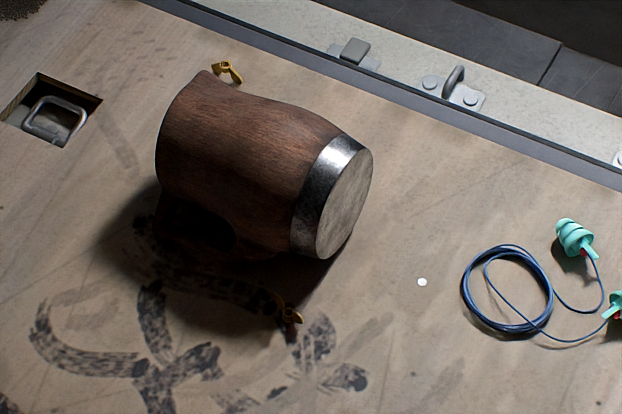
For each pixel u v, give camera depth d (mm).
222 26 1456
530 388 1172
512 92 1423
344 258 1259
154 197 1308
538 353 1193
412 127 1349
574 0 2298
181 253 1269
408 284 1240
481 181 1306
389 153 1330
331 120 1358
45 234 1287
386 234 1273
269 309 1229
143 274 1256
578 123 1396
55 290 1249
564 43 2241
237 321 1223
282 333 1214
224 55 1414
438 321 1215
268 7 1509
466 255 1256
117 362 1202
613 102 1442
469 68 1445
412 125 1350
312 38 1479
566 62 1485
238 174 1180
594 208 1283
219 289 1243
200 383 1186
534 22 2272
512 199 1292
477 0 2306
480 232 1271
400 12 1530
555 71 1478
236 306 1232
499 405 1164
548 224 1274
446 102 1391
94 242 1279
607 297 1224
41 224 1294
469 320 1215
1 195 1316
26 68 1413
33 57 1422
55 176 1328
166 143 1216
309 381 1184
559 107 1409
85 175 1327
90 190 1316
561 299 1222
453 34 1508
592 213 1279
